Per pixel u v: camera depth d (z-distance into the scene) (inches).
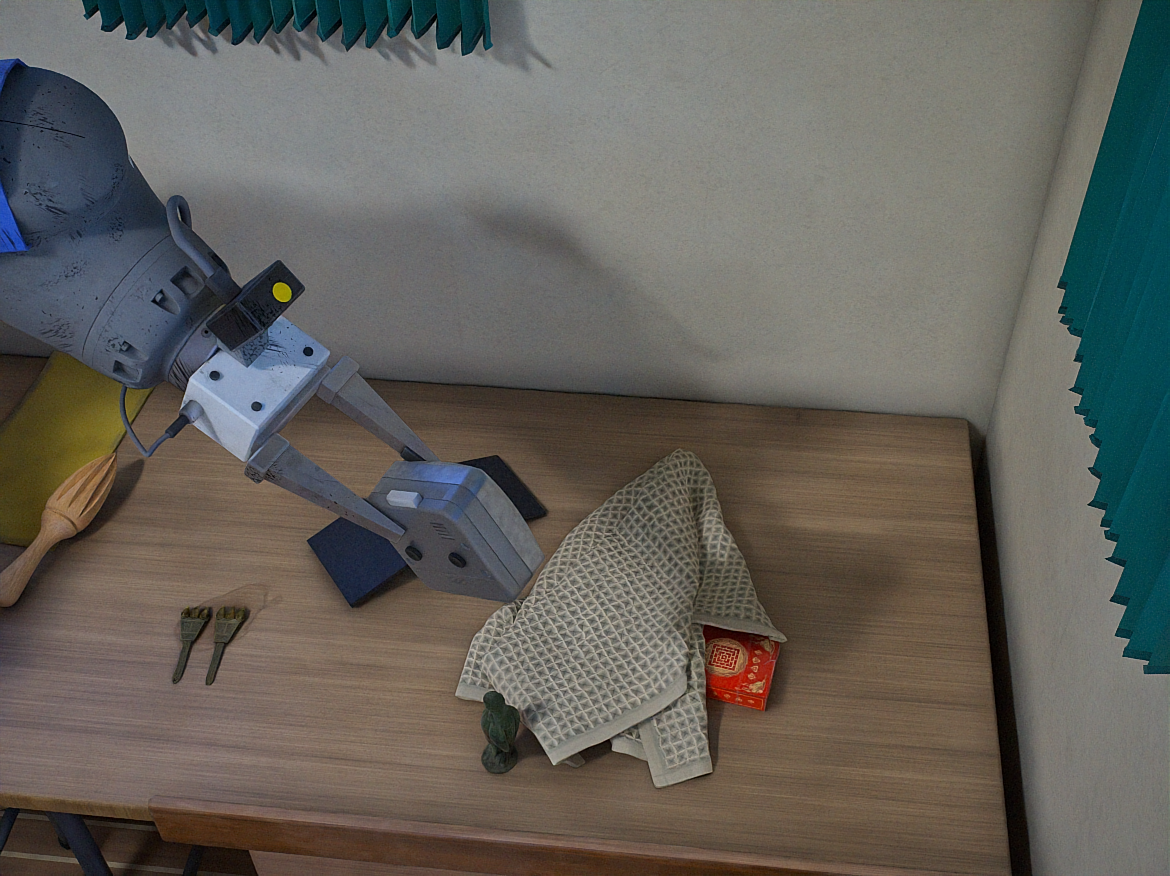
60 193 31.04
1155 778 30.91
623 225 48.64
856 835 41.31
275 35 44.91
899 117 44.43
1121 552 27.54
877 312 50.07
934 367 51.58
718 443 52.36
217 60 45.81
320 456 52.27
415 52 44.76
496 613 46.37
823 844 41.13
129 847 74.39
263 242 51.02
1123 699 33.67
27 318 33.01
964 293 49.03
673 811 41.95
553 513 50.13
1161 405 25.69
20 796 42.78
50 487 51.31
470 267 50.74
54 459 52.29
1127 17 37.62
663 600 45.67
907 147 45.16
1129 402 27.36
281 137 47.67
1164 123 26.78
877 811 41.83
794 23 42.57
